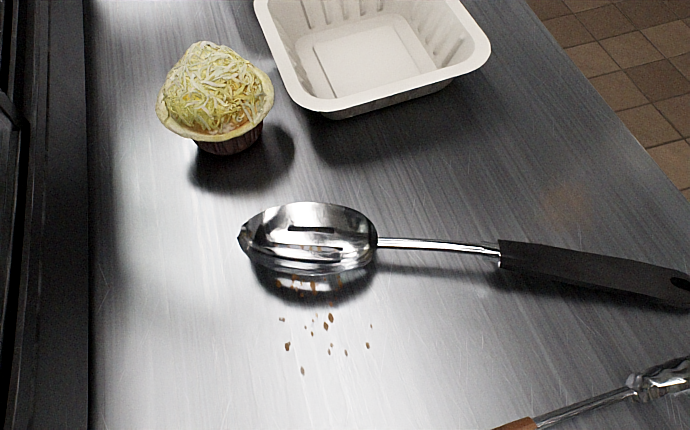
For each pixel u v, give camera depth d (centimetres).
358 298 34.2
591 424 29.6
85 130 41.1
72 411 27.8
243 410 30.6
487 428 29.6
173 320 33.8
